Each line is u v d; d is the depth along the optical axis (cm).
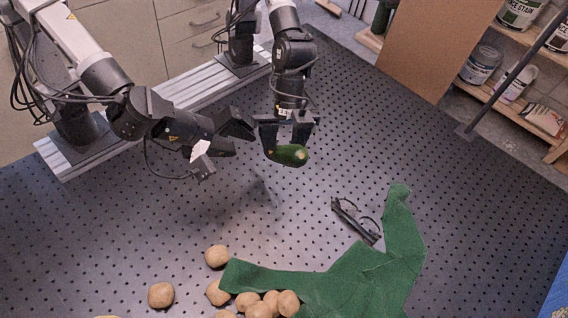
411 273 76.5
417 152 100.0
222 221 79.6
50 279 67.7
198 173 56.6
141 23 145.3
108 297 67.1
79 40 48.5
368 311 70.0
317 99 108.2
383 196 89.3
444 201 90.7
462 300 75.4
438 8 165.8
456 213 88.9
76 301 66.0
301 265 75.7
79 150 80.4
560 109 210.7
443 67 183.6
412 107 111.5
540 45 79.8
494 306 75.4
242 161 90.5
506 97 212.2
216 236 77.3
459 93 239.0
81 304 65.8
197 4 159.2
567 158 213.1
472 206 90.8
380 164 95.6
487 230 86.9
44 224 74.1
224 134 60.1
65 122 74.8
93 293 67.2
